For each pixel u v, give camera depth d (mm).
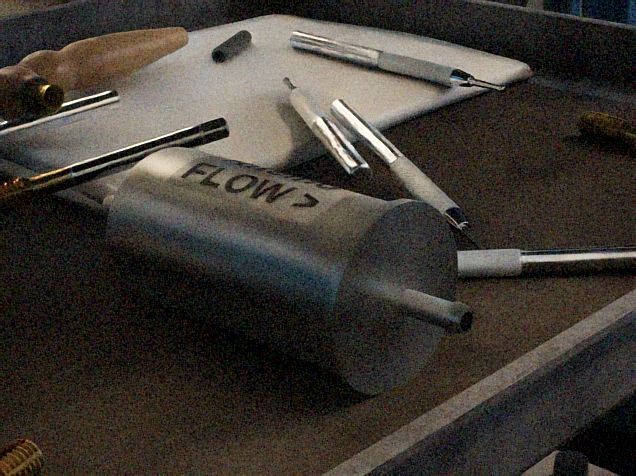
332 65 740
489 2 774
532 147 640
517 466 373
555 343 371
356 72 726
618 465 1273
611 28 722
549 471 683
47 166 586
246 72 725
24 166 601
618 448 1301
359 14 837
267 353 443
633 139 630
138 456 384
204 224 429
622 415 1064
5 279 500
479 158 626
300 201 418
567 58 746
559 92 727
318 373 430
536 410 373
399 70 716
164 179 449
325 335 394
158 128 633
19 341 452
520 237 536
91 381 426
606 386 402
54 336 455
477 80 685
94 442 391
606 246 501
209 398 415
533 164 618
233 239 420
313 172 609
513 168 613
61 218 557
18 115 614
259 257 412
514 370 357
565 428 389
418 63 707
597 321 384
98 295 486
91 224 551
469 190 586
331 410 408
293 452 386
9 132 601
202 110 659
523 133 661
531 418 372
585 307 475
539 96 720
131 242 449
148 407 410
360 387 407
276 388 421
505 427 363
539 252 497
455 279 432
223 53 740
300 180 434
